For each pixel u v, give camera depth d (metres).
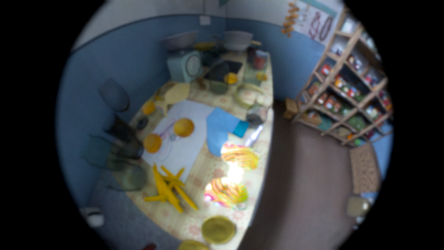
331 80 0.528
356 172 0.544
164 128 0.303
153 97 0.404
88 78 0.094
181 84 0.321
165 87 0.448
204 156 0.256
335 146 1.019
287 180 0.847
